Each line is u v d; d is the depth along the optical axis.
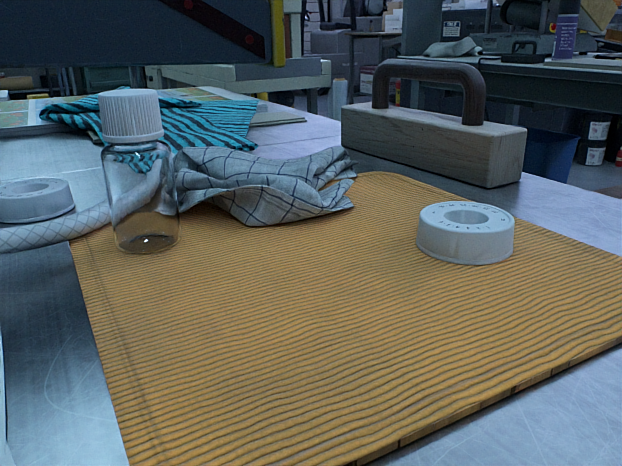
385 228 0.331
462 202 0.318
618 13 3.797
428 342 0.213
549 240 0.308
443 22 4.754
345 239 0.316
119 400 0.183
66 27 0.484
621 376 0.196
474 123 0.430
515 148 0.417
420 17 2.165
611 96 1.498
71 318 0.243
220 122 0.680
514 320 0.227
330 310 0.238
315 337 0.218
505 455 0.162
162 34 0.526
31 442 0.170
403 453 0.163
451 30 4.686
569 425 0.173
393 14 6.146
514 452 0.163
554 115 3.932
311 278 0.268
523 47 1.976
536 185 0.423
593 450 0.163
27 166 0.516
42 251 0.318
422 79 0.467
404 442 0.165
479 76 0.421
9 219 0.363
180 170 0.366
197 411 0.177
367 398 0.182
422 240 0.294
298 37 2.568
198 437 0.166
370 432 0.167
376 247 0.303
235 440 0.165
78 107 0.706
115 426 0.177
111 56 0.510
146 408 0.179
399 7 6.463
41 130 0.674
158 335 0.221
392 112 0.502
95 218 0.328
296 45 2.576
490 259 0.278
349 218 0.349
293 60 2.281
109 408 0.185
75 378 0.201
